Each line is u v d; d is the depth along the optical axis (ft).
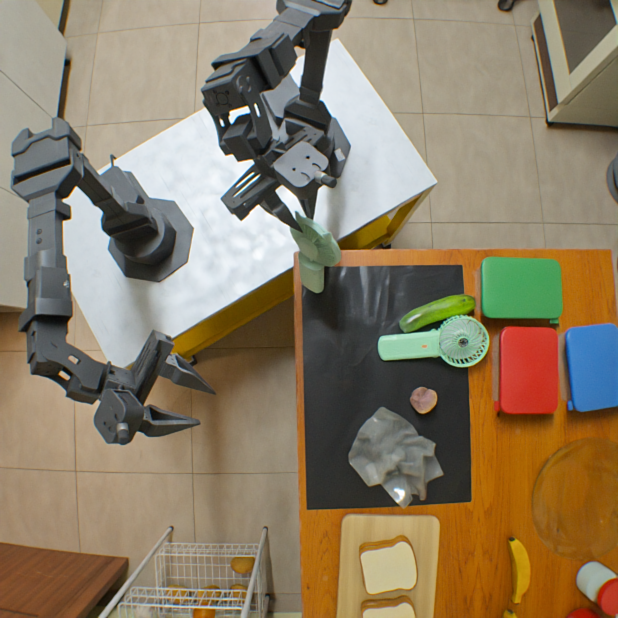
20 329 1.570
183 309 3.263
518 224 5.597
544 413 2.702
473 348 2.871
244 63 1.427
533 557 2.834
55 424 5.341
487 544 2.843
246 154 1.535
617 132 5.731
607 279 3.010
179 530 5.236
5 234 4.423
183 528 5.238
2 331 5.444
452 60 5.805
